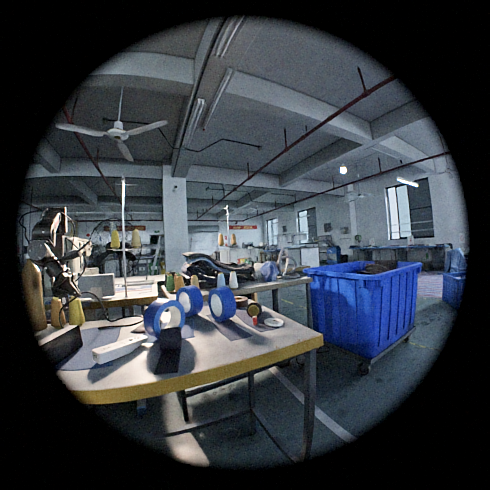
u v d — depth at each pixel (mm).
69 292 577
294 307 3143
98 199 7844
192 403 1185
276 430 946
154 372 397
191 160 4322
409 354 1472
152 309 540
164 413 1084
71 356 426
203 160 5462
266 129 4094
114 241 1107
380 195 7165
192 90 2372
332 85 2801
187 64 2242
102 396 322
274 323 641
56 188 6335
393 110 3250
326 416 1003
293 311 2954
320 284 1650
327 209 9656
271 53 2243
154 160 5215
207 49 1709
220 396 1254
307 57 2288
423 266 5846
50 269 542
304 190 7326
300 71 2549
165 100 3014
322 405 1099
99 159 4658
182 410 1119
